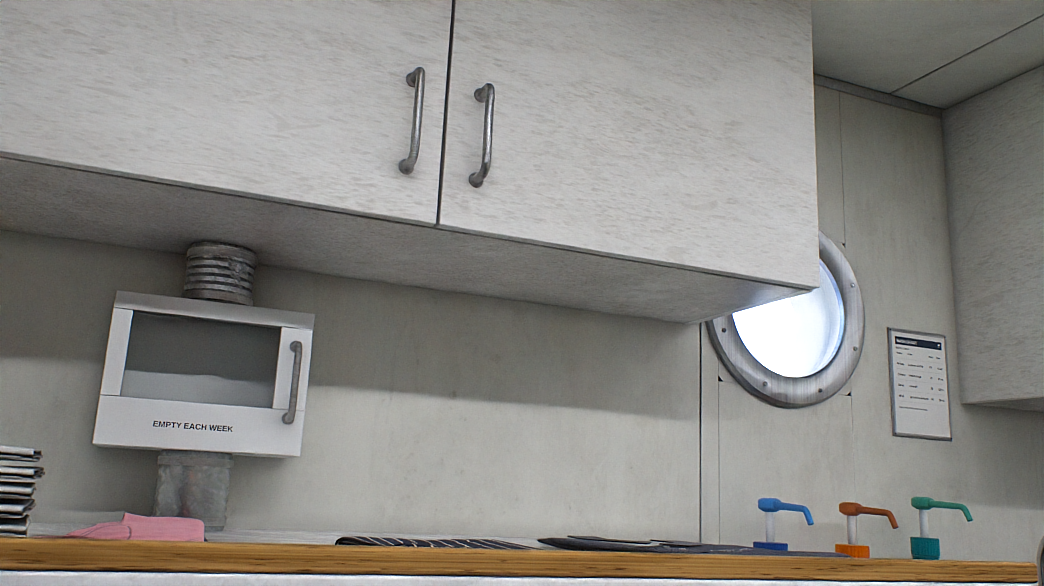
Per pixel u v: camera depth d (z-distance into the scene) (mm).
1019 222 1793
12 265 1221
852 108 1915
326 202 1052
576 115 1215
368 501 1347
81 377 1227
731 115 1323
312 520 1310
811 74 1404
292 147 1049
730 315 1660
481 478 1424
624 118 1245
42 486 1183
